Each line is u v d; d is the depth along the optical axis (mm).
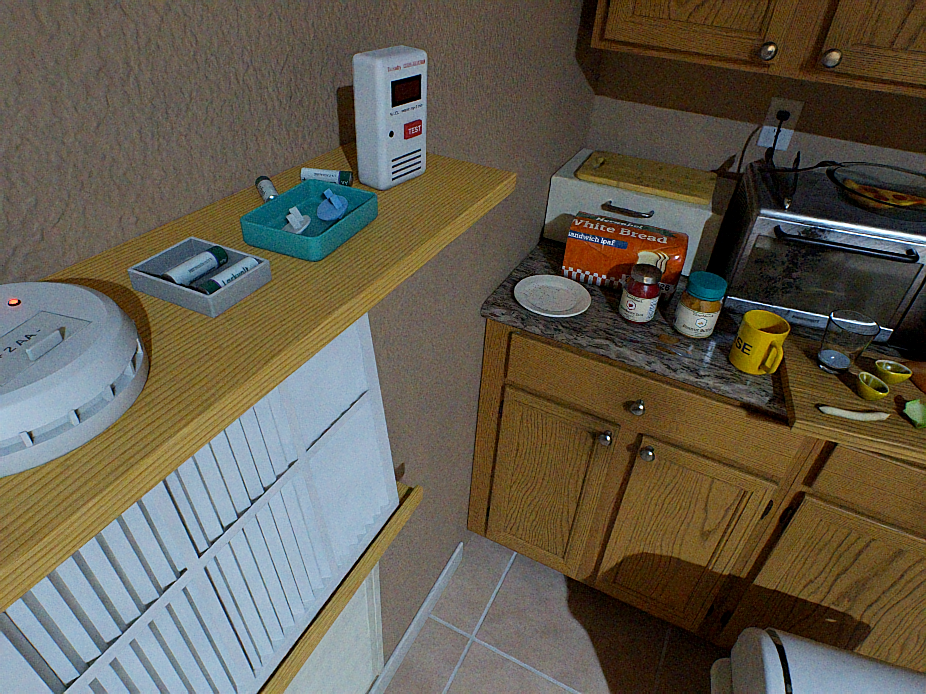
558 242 1522
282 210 506
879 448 972
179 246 435
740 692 1031
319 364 726
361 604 1164
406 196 567
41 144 391
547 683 1534
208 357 358
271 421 659
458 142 934
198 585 604
